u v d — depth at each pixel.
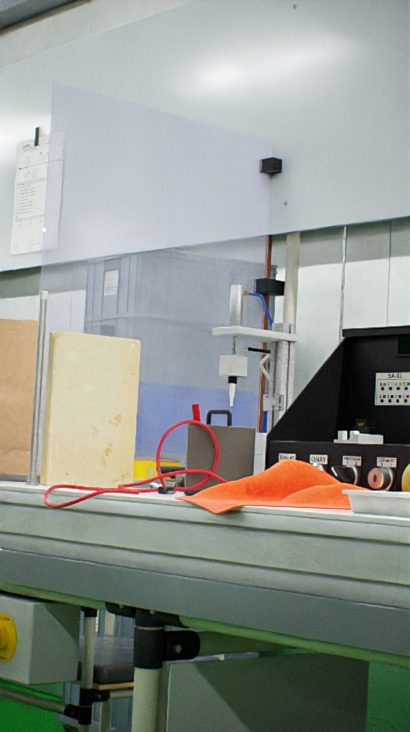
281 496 1.511
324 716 1.616
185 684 1.467
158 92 3.046
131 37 3.143
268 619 1.292
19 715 5.455
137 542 1.465
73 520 1.556
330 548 1.250
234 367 2.177
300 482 1.521
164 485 1.702
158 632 1.446
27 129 3.444
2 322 2.019
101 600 1.491
